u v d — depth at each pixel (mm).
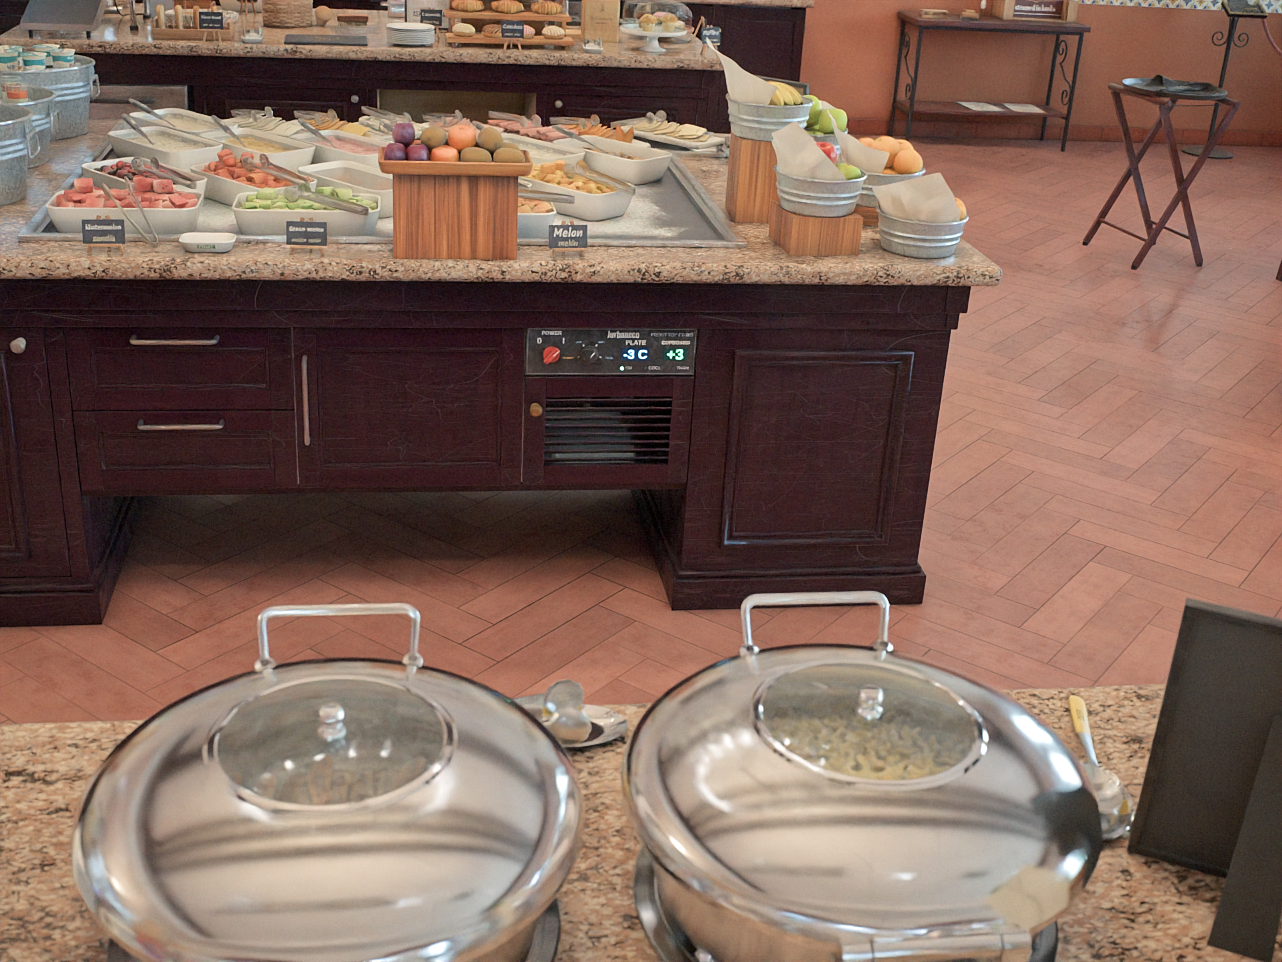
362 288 3281
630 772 1290
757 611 3760
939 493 4496
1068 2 9452
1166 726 1351
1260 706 1301
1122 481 4655
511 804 1185
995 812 1196
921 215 3400
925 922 1127
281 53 6002
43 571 3472
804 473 3657
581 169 3752
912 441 3664
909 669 1368
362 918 1074
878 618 3759
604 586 3840
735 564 3735
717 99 8941
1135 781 1560
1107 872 1418
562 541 4066
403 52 6072
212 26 5945
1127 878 1411
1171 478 4698
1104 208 7343
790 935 1140
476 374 3438
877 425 3632
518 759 1237
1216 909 1375
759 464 3629
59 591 3489
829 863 1148
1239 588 4015
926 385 3607
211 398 3362
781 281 3361
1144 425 5120
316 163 4025
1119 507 4470
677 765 1256
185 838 1116
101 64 5960
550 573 3890
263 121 4337
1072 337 5997
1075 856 1202
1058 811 1225
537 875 1153
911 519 3755
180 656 3418
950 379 5450
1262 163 9684
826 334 3514
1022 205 8147
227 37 6040
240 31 6318
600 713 1615
